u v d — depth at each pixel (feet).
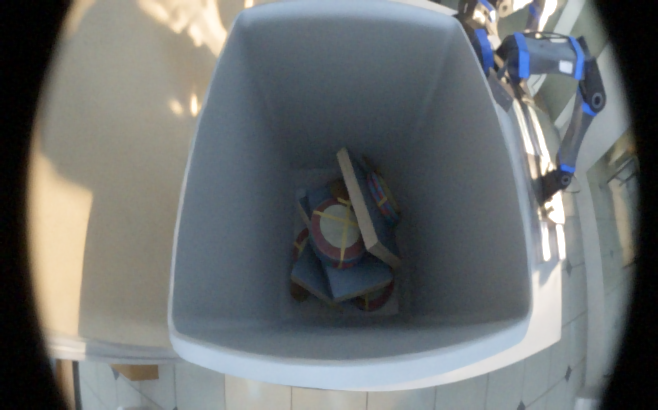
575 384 2.734
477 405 3.249
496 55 1.242
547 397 2.904
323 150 1.579
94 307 0.508
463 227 0.879
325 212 1.399
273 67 1.052
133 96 0.752
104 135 0.601
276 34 0.907
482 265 0.725
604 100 0.572
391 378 0.451
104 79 0.518
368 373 0.439
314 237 1.304
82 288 0.446
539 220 1.617
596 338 2.654
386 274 1.341
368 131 1.430
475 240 0.783
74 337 0.334
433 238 1.180
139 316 0.840
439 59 0.970
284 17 0.842
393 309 1.593
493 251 0.661
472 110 0.774
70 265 0.388
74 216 0.430
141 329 0.849
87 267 0.494
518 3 1.105
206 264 0.652
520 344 1.436
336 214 1.405
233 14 1.655
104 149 0.614
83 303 0.440
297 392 3.534
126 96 0.700
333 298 1.233
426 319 1.184
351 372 0.436
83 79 0.389
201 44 1.307
